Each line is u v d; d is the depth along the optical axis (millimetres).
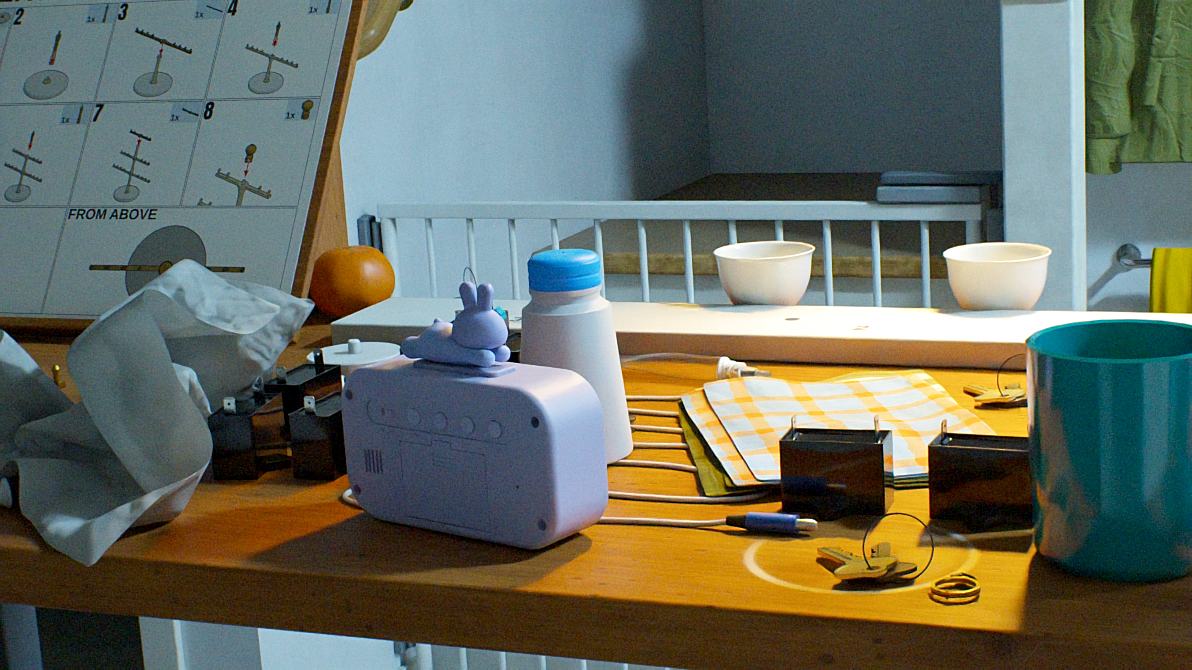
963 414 1021
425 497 926
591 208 2574
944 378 1168
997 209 2362
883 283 3050
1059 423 806
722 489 957
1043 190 2311
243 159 1436
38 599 948
